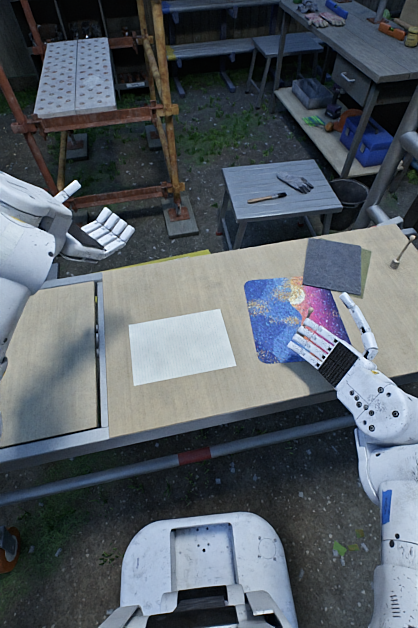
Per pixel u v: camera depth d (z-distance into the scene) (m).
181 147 3.077
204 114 3.450
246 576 0.959
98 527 1.357
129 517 1.375
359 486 1.419
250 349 0.757
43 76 2.057
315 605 1.203
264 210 1.741
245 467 1.477
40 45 2.423
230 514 1.056
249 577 0.957
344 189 2.344
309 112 2.957
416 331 0.775
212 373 0.724
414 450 0.421
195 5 3.212
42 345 0.774
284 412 1.617
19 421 0.672
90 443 0.646
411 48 2.047
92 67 2.117
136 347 0.766
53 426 0.664
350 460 1.485
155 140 3.082
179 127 3.299
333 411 1.615
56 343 0.777
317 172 1.933
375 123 2.456
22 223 0.338
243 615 0.402
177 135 3.208
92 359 0.750
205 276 0.889
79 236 0.509
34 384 0.718
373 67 1.886
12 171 2.900
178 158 2.968
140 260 2.238
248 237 2.348
